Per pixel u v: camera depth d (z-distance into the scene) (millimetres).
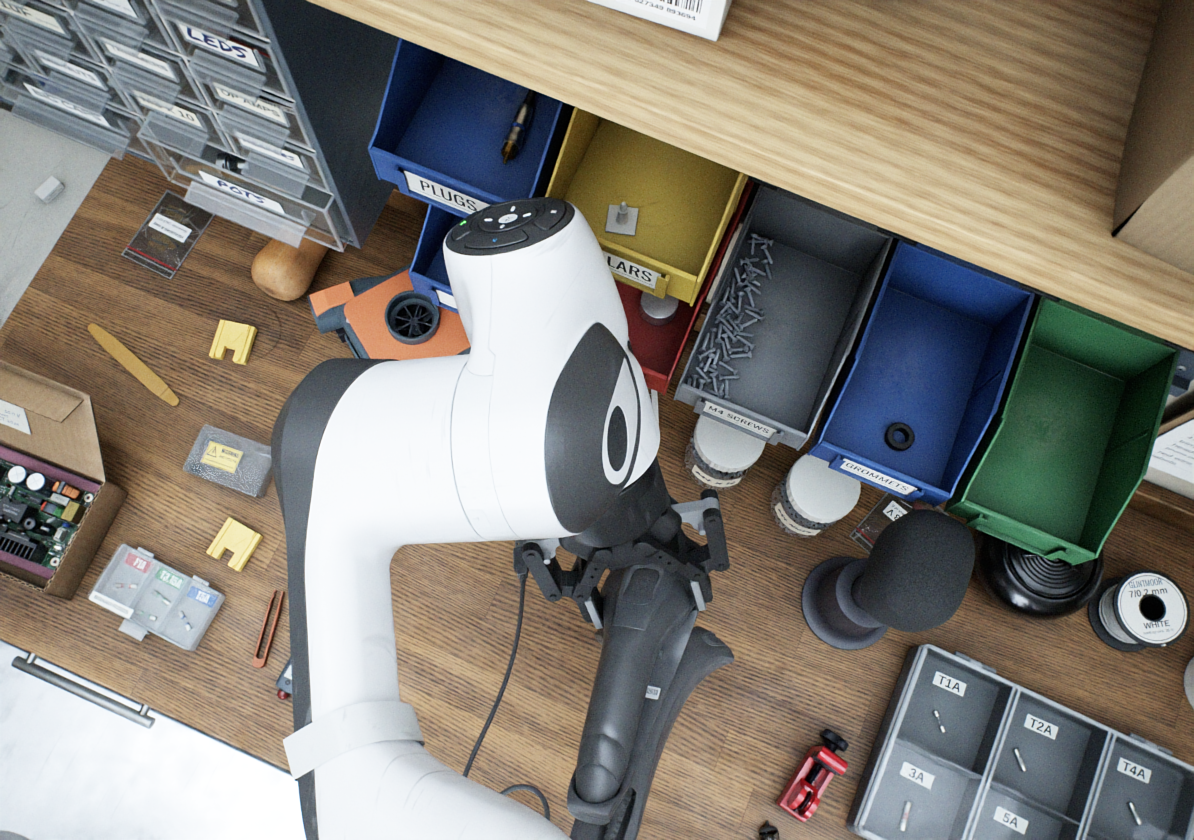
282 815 1135
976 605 1031
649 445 637
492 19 426
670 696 797
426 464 503
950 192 412
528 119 683
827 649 1013
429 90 695
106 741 1149
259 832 1129
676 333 847
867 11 435
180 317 1082
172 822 1128
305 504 521
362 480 513
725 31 429
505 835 455
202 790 1139
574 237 535
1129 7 441
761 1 434
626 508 656
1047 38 434
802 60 427
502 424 493
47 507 986
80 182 1296
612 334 549
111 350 1065
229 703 977
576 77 420
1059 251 407
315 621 510
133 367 1061
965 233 408
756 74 424
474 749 803
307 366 1073
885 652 1015
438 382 515
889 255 843
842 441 827
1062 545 777
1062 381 848
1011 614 1030
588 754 705
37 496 1010
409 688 987
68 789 1134
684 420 1073
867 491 1059
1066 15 438
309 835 483
